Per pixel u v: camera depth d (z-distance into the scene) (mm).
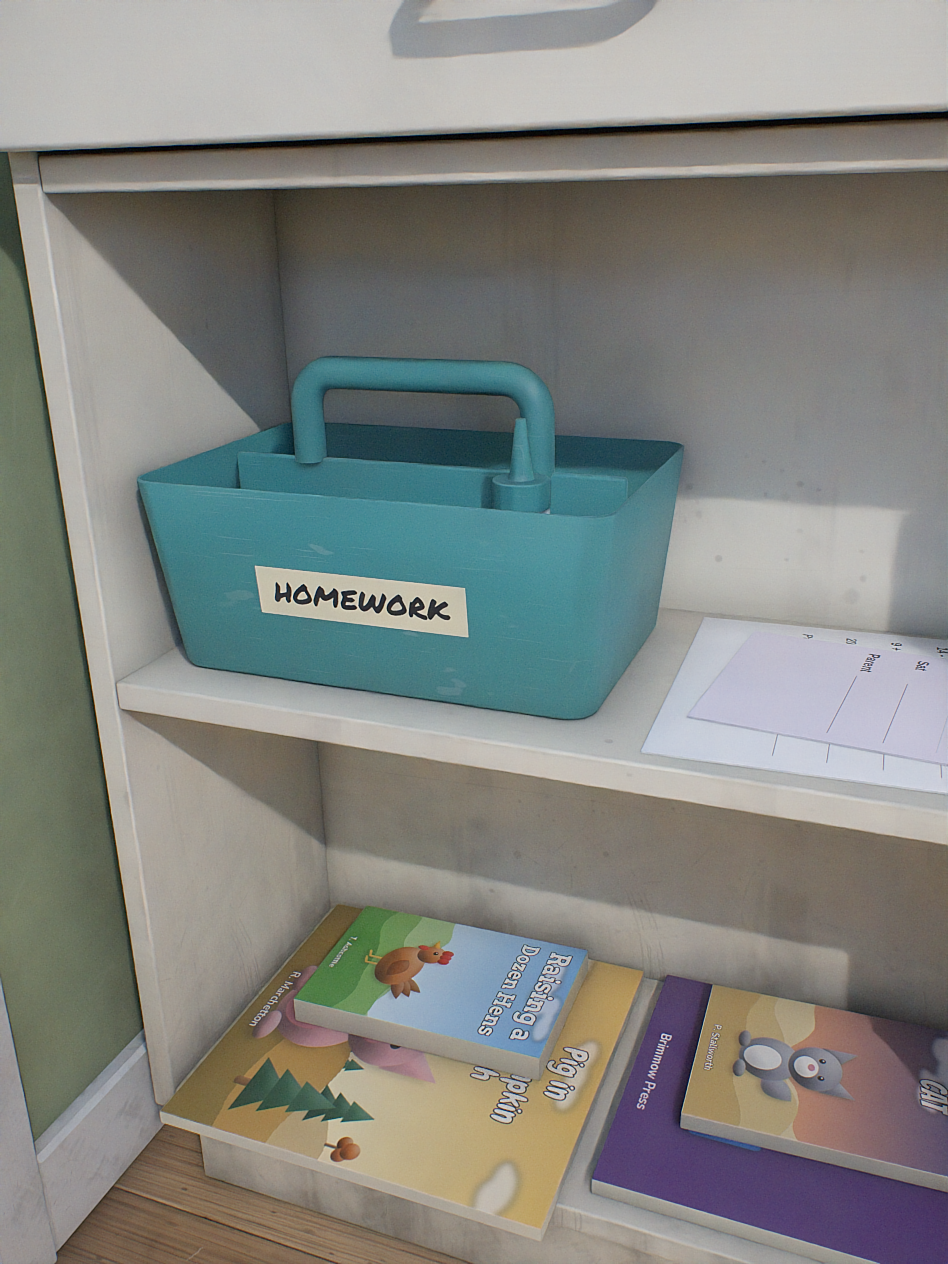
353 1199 804
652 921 887
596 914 904
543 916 924
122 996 855
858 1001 845
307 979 899
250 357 793
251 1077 801
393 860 962
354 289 800
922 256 663
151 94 533
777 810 562
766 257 694
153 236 683
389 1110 769
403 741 631
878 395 698
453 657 637
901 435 701
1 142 571
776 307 702
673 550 779
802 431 721
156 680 697
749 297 706
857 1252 658
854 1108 742
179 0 512
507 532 590
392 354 806
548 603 600
